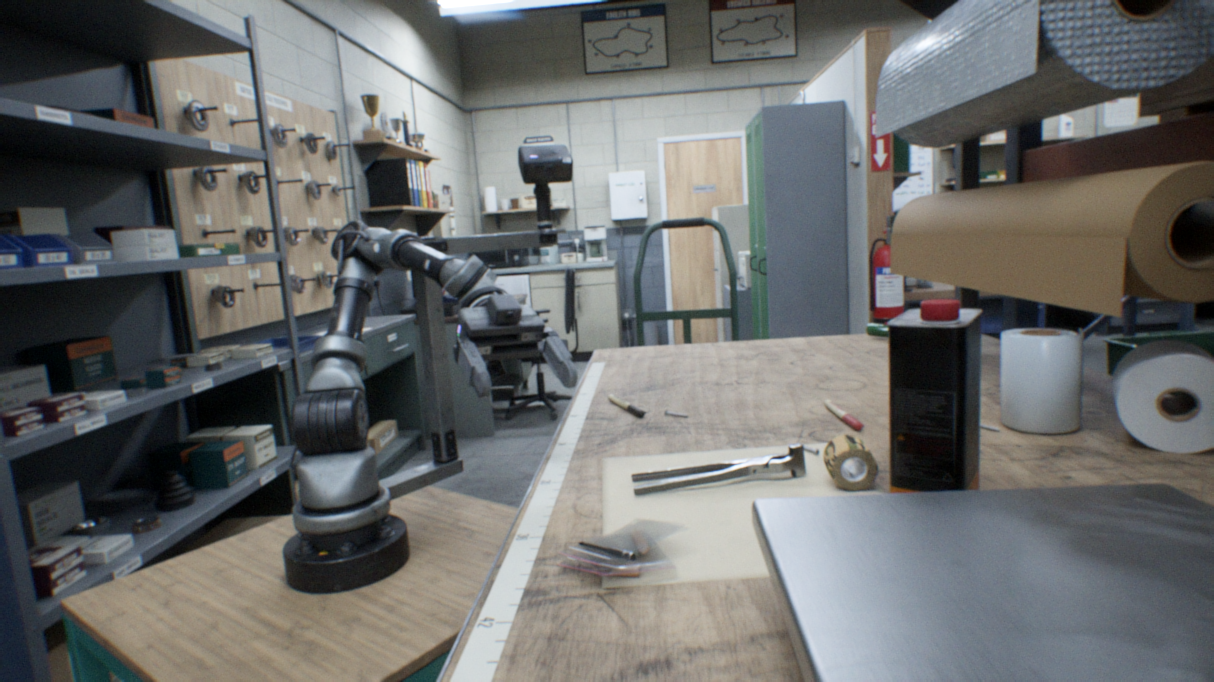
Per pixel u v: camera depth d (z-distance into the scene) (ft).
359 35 14.579
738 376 4.454
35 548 5.616
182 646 2.775
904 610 1.260
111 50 7.390
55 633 5.264
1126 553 1.405
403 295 16.223
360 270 3.664
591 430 3.472
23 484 6.286
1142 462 2.559
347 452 3.241
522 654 1.648
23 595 4.596
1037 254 3.058
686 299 23.159
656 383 4.419
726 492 2.550
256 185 9.738
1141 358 2.721
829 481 2.586
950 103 3.522
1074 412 2.909
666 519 2.351
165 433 8.110
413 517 3.923
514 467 12.228
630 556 1.856
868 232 12.109
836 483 2.477
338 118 13.353
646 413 3.719
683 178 22.585
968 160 5.178
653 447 3.134
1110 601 1.243
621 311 23.118
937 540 1.516
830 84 14.072
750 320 16.414
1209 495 2.244
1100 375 3.846
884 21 21.467
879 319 11.841
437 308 3.807
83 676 3.226
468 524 3.773
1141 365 2.639
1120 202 2.562
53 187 6.787
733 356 5.130
